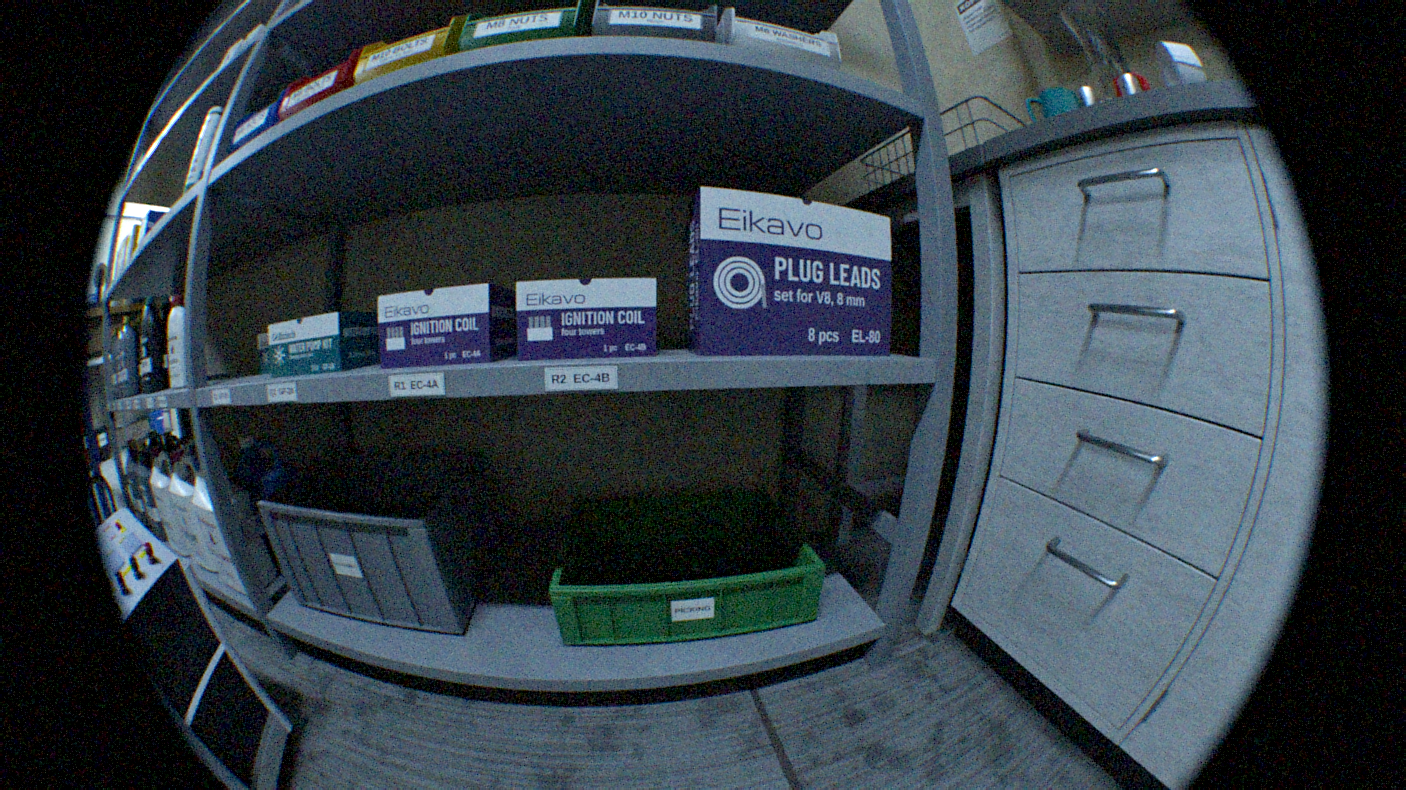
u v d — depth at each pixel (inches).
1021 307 16.78
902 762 12.68
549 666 16.86
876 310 18.01
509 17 10.41
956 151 36.70
